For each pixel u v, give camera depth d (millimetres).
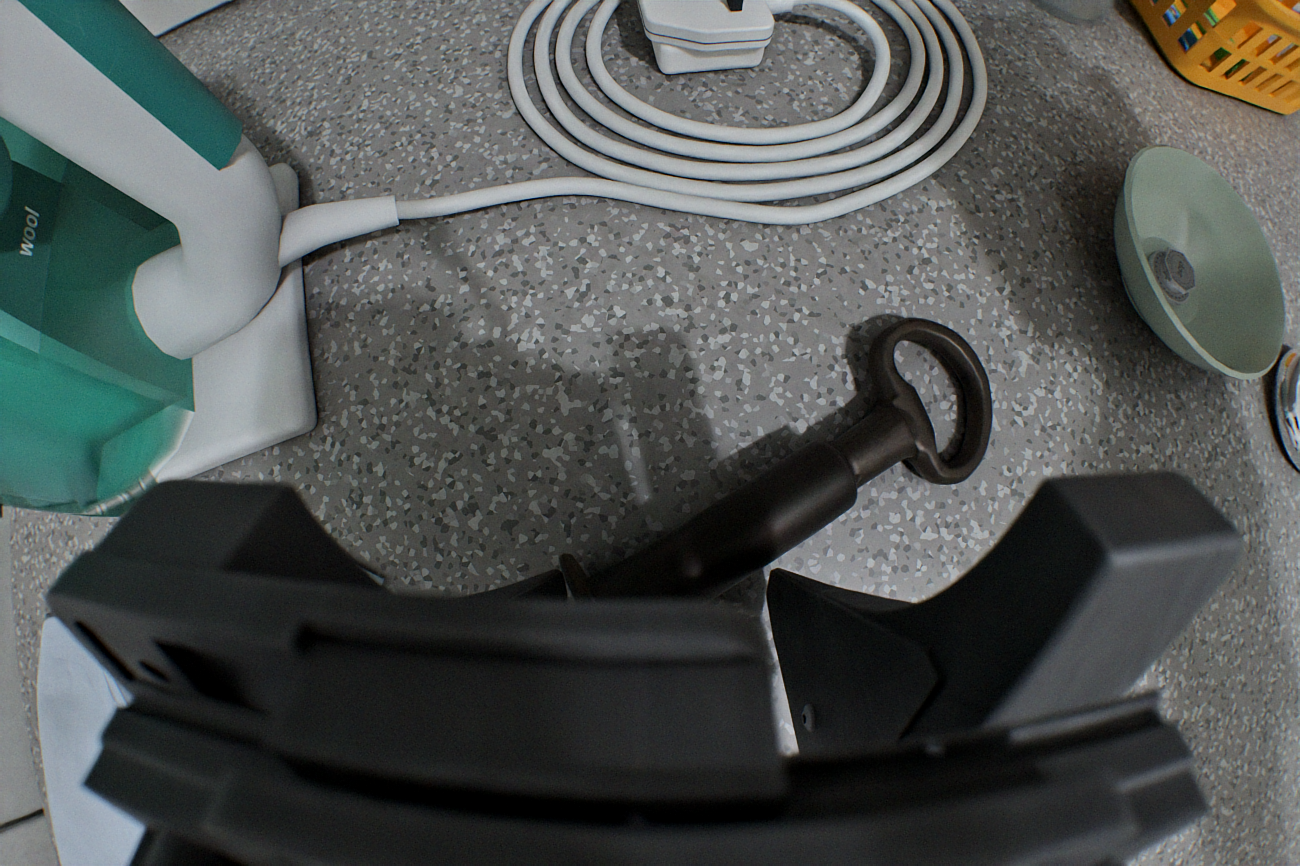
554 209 181
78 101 64
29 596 156
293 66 201
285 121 194
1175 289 162
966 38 193
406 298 176
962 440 164
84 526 162
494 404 168
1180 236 168
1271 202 185
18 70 51
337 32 204
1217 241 160
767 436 165
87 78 63
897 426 147
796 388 168
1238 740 137
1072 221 179
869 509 160
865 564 157
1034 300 173
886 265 175
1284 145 194
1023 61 196
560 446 165
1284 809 127
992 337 170
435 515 162
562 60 188
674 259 176
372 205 151
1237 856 125
